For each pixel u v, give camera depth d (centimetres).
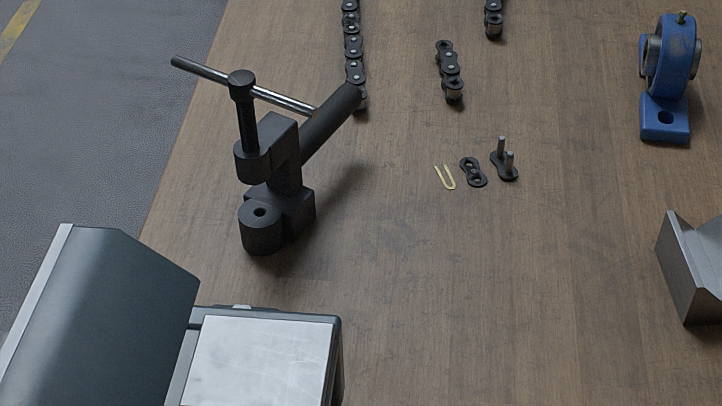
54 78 231.2
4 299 179.4
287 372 46.6
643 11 87.2
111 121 218.5
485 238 66.3
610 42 83.6
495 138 74.3
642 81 79.4
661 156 72.3
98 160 208.5
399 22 86.7
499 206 68.6
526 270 64.0
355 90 69.7
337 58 82.6
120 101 224.0
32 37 244.5
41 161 208.6
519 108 77.0
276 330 48.5
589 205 68.5
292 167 63.8
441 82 79.0
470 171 71.2
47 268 47.9
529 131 74.8
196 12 252.1
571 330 60.2
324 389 45.9
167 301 49.8
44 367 43.4
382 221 67.7
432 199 69.3
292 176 64.3
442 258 65.0
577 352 58.9
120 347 46.2
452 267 64.3
